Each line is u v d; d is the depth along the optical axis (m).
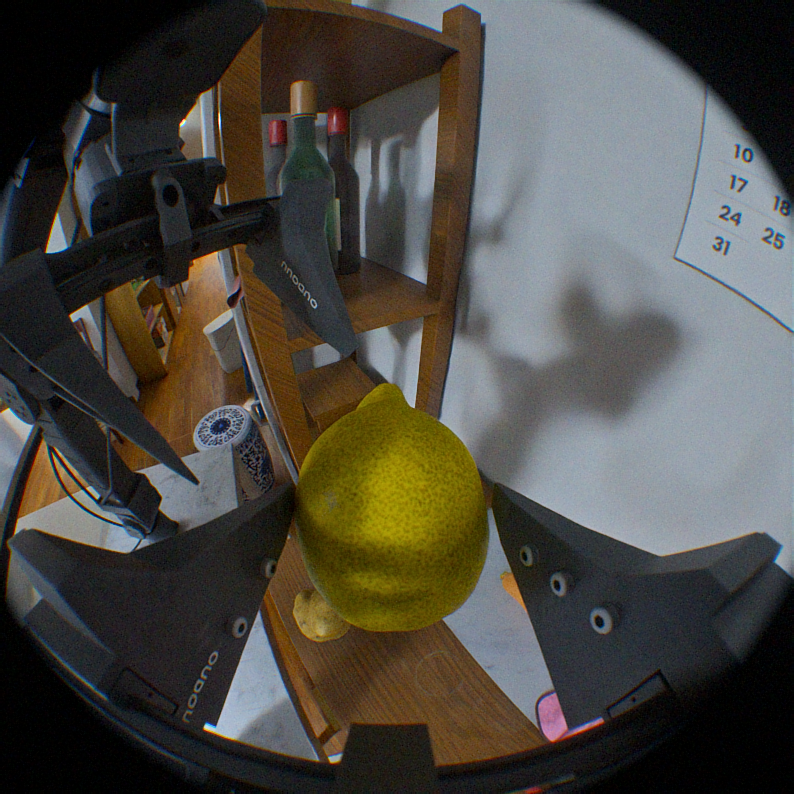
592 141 0.158
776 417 0.095
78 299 0.054
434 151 0.322
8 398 0.102
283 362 0.303
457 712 0.206
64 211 0.783
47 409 0.138
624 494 0.263
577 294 0.253
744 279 0.098
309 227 0.108
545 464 0.372
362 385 0.669
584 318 0.256
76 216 0.922
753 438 0.118
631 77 0.087
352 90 0.291
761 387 0.107
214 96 0.213
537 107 0.178
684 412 0.183
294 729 0.183
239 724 0.171
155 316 2.068
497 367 0.398
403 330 0.587
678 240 0.140
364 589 0.067
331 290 0.113
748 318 0.106
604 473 0.285
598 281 0.226
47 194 0.062
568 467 0.335
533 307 0.309
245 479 0.604
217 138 0.317
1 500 0.251
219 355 1.963
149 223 0.065
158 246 0.075
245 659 0.250
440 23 0.172
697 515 0.176
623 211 0.172
